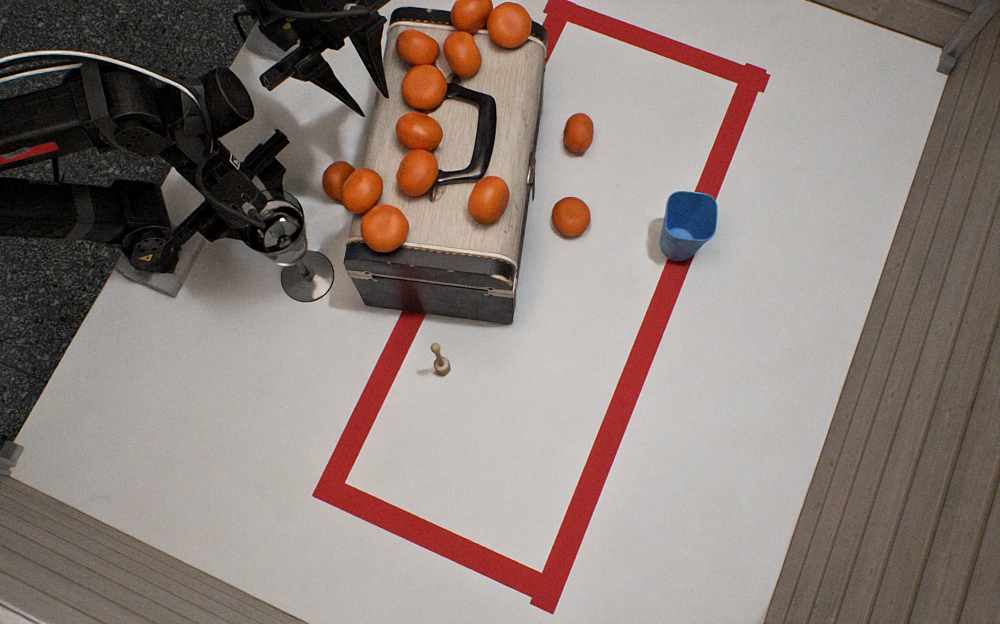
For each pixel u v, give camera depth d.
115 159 2.136
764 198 1.225
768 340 1.170
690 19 1.305
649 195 1.230
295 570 1.104
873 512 0.866
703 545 1.101
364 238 0.993
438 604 1.089
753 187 1.230
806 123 1.254
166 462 1.145
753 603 1.081
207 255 1.222
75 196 1.025
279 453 1.145
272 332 1.189
